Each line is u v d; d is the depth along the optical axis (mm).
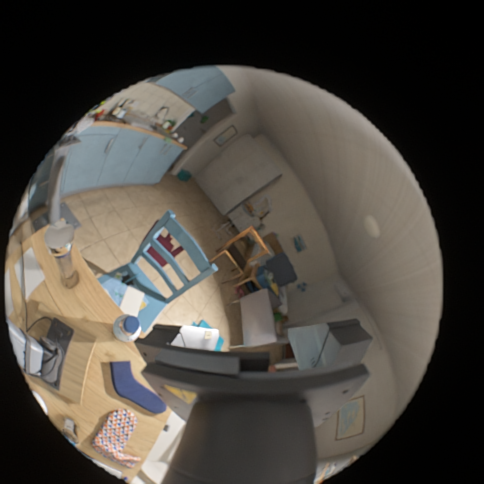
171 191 2062
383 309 1274
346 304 2563
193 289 1625
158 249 623
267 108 906
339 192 1368
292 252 4009
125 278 625
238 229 3785
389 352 1003
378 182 460
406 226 356
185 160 2109
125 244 1096
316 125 589
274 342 1275
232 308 2119
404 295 643
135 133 568
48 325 135
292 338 125
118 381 239
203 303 1664
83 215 750
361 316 2117
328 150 848
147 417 239
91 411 130
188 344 85
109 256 929
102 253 878
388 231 696
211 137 1745
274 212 3513
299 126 865
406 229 372
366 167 483
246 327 1571
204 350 56
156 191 1730
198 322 1478
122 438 136
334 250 3266
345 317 2476
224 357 51
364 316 2049
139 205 1377
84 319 238
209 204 3188
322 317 2880
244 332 1563
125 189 1241
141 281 702
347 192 1155
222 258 2523
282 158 2491
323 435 879
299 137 1137
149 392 287
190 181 2923
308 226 3364
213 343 140
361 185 766
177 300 1376
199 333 105
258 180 2700
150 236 580
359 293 2369
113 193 1079
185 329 83
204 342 114
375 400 666
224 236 3031
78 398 120
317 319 2956
